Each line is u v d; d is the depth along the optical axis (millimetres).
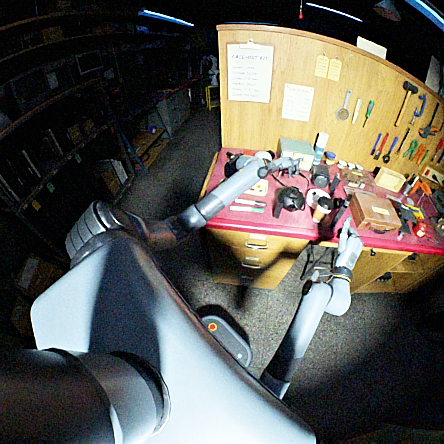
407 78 372
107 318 113
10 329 847
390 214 581
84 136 1367
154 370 91
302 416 102
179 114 3118
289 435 61
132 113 1809
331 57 490
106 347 99
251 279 1163
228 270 1103
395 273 1155
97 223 205
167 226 444
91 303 120
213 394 83
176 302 136
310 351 1014
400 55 1683
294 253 814
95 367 51
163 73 3145
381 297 1164
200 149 2676
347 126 742
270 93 724
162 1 1556
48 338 95
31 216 1145
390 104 536
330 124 769
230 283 1296
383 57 379
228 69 661
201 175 2247
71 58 1066
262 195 757
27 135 994
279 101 751
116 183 2009
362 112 647
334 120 743
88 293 125
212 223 688
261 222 676
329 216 681
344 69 512
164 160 2537
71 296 122
